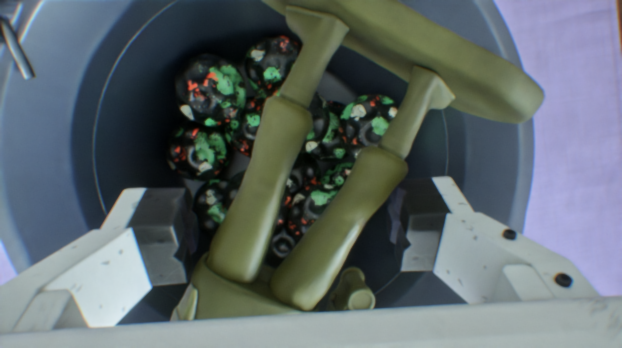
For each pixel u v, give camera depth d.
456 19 0.246
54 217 0.237
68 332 0.052
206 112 0.340
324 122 0.345
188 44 0.339
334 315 0.054
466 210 0.087
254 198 0.088
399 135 0.089
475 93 0.088
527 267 0.071
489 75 0.077
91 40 0.243
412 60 0.086
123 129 0.316
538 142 0.480
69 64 0.238
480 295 0.085
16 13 0.206
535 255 0.074
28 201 0.225
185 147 0.371
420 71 0.087
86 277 0.074
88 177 0.270
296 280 0.092
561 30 0.473
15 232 0.215
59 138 0.244
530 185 0.241
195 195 0.408
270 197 0.088
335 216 0.091
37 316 0.062
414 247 0.092
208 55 0.347
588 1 0.474
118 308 0.084
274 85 0.370
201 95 0.336
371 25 0.077
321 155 0.399
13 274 0.433
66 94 0.243
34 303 0.064
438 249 0.092
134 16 0.259
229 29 0.353
